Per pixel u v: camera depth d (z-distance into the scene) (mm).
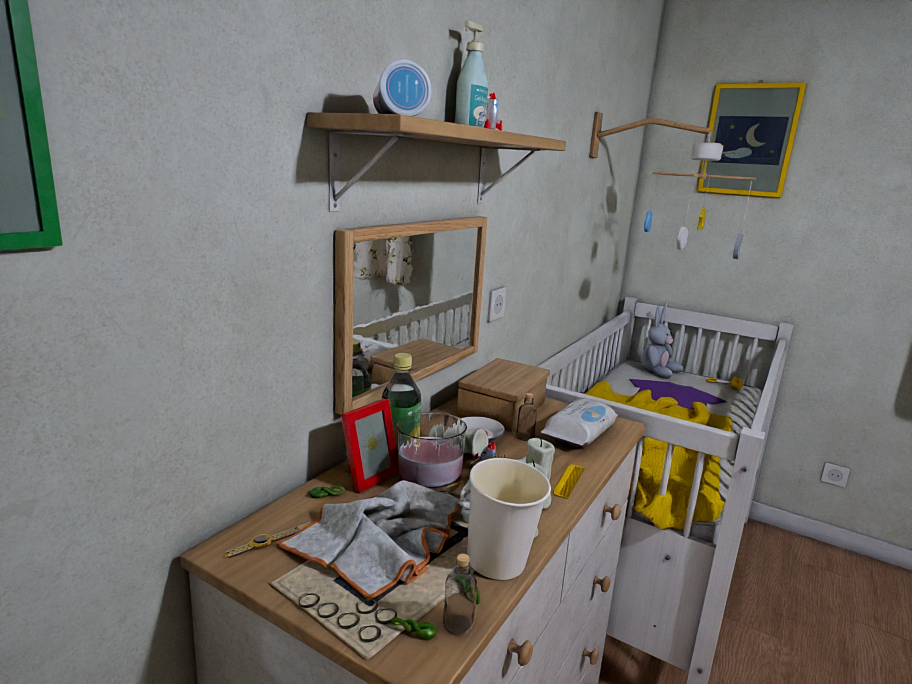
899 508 2279
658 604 1510
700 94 2320
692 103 2341
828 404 2324
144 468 784
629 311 2584
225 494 913
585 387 2244
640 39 2162
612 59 1960
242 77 791
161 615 857
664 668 1764
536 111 1559
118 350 721
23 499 664
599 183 2103
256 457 952
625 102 2164
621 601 1565
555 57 1590
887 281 2141
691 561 1439
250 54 794
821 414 2345
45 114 607
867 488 2319
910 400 2184
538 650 1003
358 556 824
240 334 874
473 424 1288
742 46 2214
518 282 1683
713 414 2040
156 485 805
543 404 1453
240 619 820
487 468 872
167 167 727
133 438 762
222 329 845
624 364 2555
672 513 1454
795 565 2275
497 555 814
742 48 2215
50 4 592
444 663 691
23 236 601
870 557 2356
